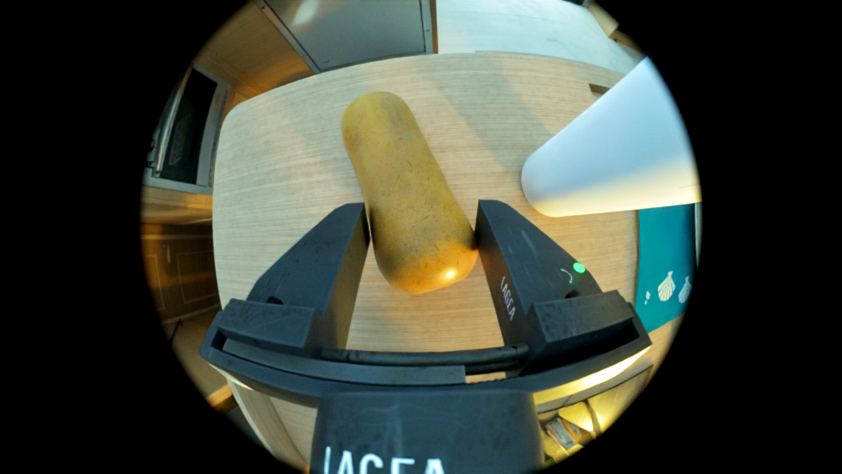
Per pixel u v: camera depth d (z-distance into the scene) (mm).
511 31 922
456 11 952
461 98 165
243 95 842
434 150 165
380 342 163
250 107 183
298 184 173
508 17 926
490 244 100
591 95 155
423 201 113
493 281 95
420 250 105
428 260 105
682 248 134
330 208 170
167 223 983
